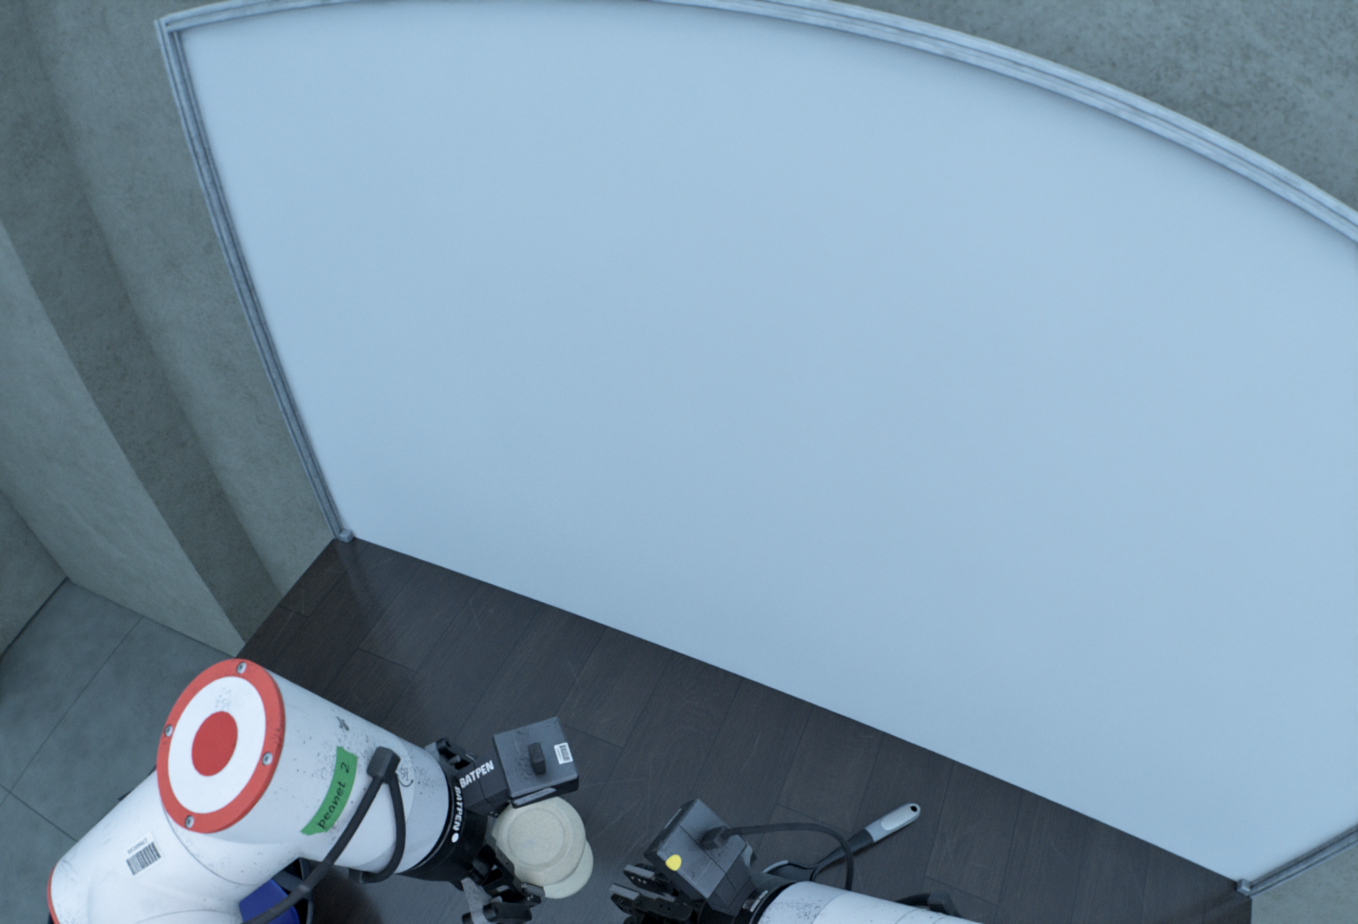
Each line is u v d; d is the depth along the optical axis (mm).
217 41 535
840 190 542
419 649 1218
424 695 1178
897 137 483
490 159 620
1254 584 673
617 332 761
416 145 624
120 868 305
